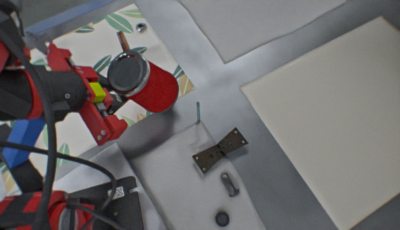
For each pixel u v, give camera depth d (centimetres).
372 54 49.7
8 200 23.4
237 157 41.3
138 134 43.5
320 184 39.0
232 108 45.3
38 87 14.7
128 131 43.8
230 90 46.9
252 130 43.3
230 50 50.9
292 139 42.3
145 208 37.1
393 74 47.5
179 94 46.7
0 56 18.2
